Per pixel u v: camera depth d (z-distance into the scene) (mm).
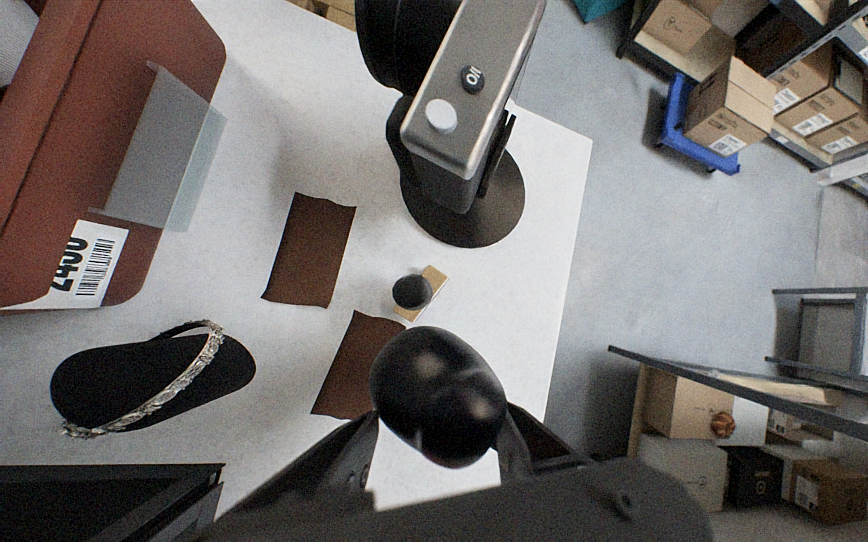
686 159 1403
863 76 1474
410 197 205
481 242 223
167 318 165
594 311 1196
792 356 1679
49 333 149
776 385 1244
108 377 115
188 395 132
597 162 1216
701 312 1420
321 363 192
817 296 1674
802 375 1666
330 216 195
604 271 1218
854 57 1393
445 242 215
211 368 147
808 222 1764
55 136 112
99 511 129
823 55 1247
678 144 1214
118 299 150
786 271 1674
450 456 72
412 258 213
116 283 146
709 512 989
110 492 140
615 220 1244
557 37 1158
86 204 126
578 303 1169
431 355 100
